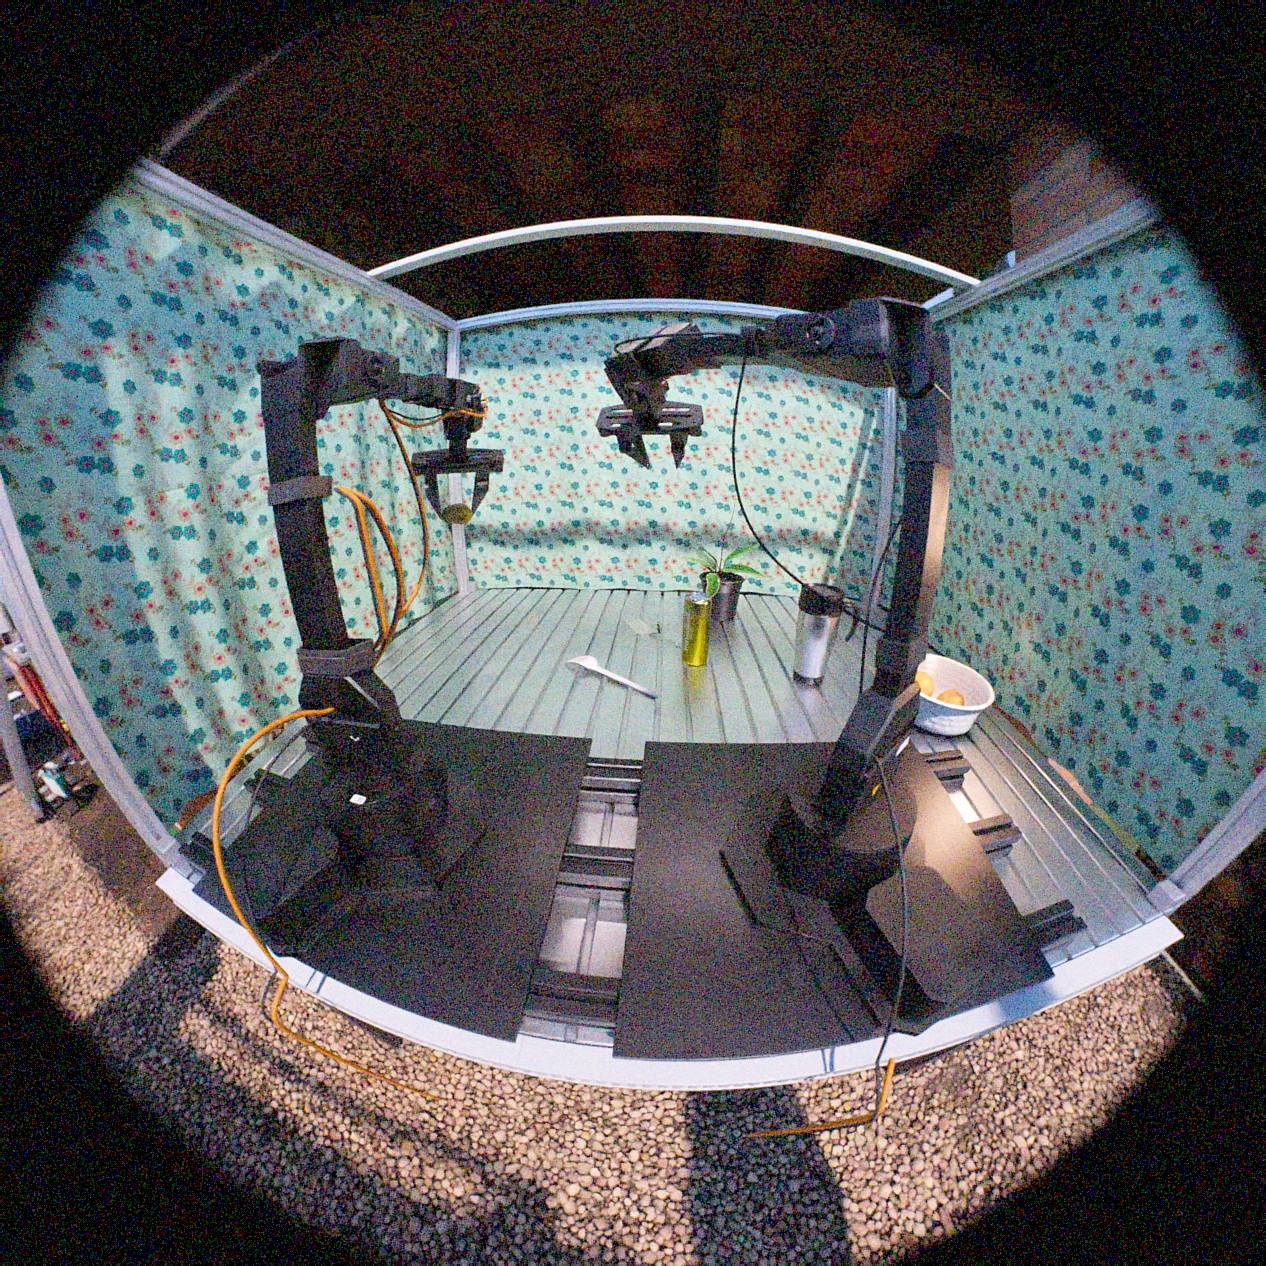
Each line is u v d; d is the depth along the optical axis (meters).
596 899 0.367
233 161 0.401
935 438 0.183
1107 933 0.179
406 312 0.770
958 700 0.565
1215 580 0.180
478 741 0.517
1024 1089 0.347
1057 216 0.371
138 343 0.207
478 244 0.544
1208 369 0.144
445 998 0.208
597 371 1.048
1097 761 0.349
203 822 0.336
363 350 0.231
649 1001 0.222
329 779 0.311
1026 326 0.405
